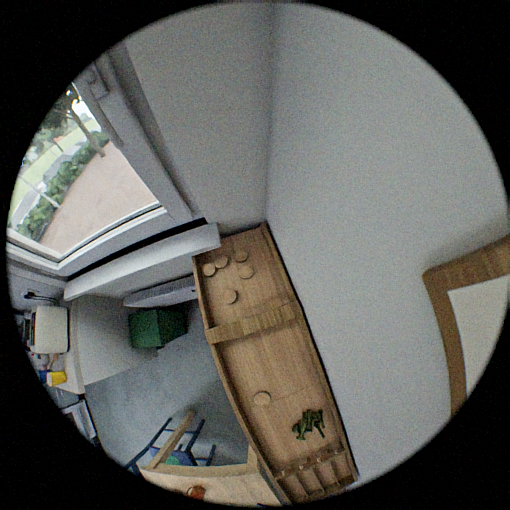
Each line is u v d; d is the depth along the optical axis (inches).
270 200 14.70
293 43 2.25
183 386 34.76
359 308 5.64
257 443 7.81
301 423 9.37
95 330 17.76
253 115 7.30
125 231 12.36
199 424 26.15
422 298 2.49
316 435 8.31
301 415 9.91
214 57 3.20
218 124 7.21
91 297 19.88
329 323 9.16
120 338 24.16
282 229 13.99
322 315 10.11
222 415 30.77
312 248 9.10
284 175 9.43
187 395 33.27
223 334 12.76
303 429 8.18
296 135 6.07
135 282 23.79
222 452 22.18
